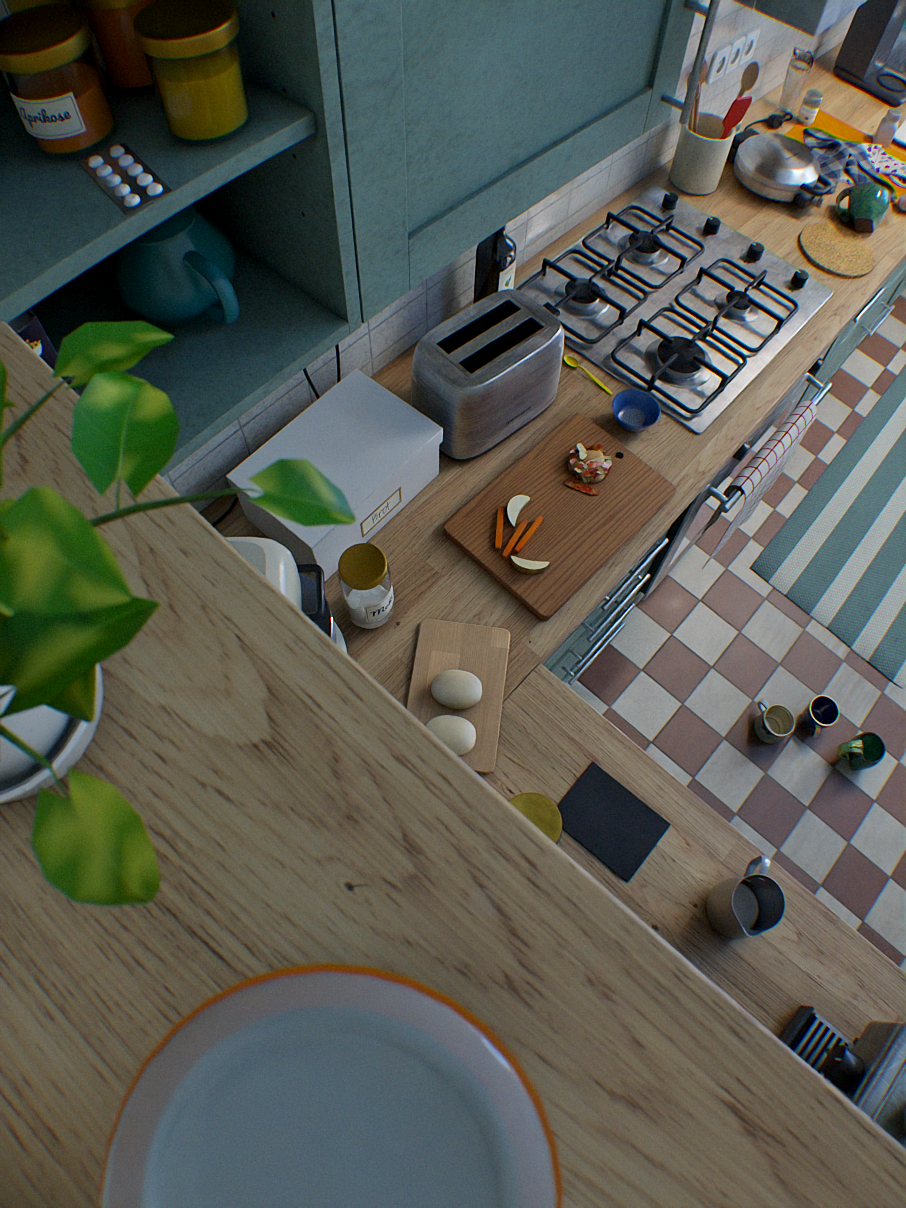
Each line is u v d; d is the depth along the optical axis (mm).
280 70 581
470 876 290
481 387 1250
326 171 637
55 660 205
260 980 176
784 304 1611
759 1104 253
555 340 1302
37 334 570
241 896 285
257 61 592
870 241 1736
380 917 283
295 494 233
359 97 598
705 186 1758
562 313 1575
